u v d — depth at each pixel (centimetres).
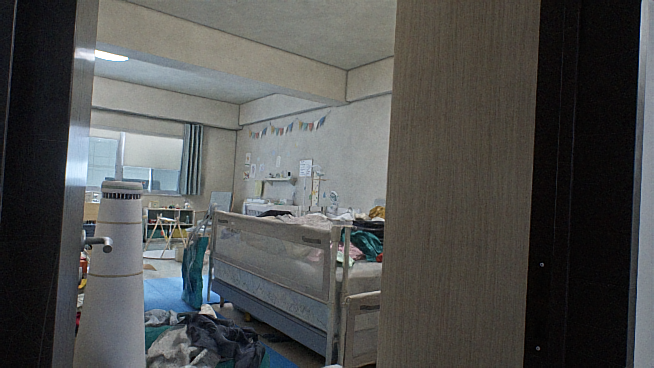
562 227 73.4
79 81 40.7
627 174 67.1
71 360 85.8
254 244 306.4
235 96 812.0
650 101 73.7
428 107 134.3
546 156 77.5
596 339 69.1
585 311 70.7
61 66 31.2
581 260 71.7
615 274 67.5
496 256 112.5
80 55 39.2
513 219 109.3
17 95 29.9
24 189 30.2
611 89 69.6
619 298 66.9
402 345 137.0
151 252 640.2
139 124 788.0
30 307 30.4
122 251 144.8
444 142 128.5
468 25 124.1
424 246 132.2
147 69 657.8
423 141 135.1
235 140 912.6
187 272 374.4
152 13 431.0
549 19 78.6
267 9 414.9
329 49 518.4
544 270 76.4
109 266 142.8
